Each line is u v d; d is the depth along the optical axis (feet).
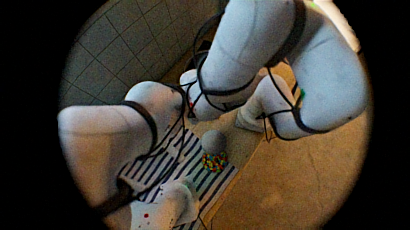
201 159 1.806
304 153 4.291
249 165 4.213
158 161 1.802
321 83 0.457
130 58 1.520
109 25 1.102
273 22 0.398
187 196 1.444
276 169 4.159
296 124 0.669
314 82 0.480
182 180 1.652
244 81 0.655
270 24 0.400
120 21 1.169
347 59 0.405
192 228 1.541
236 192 3.973
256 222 3.689
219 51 0.556
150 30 1.524
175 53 2.155
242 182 4.060
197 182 1.719
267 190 3.972
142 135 0.568
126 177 1.674
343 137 4.417
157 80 2.167
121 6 1.083
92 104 1.401
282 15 0.394
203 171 1.760
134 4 1.175
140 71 1.766
